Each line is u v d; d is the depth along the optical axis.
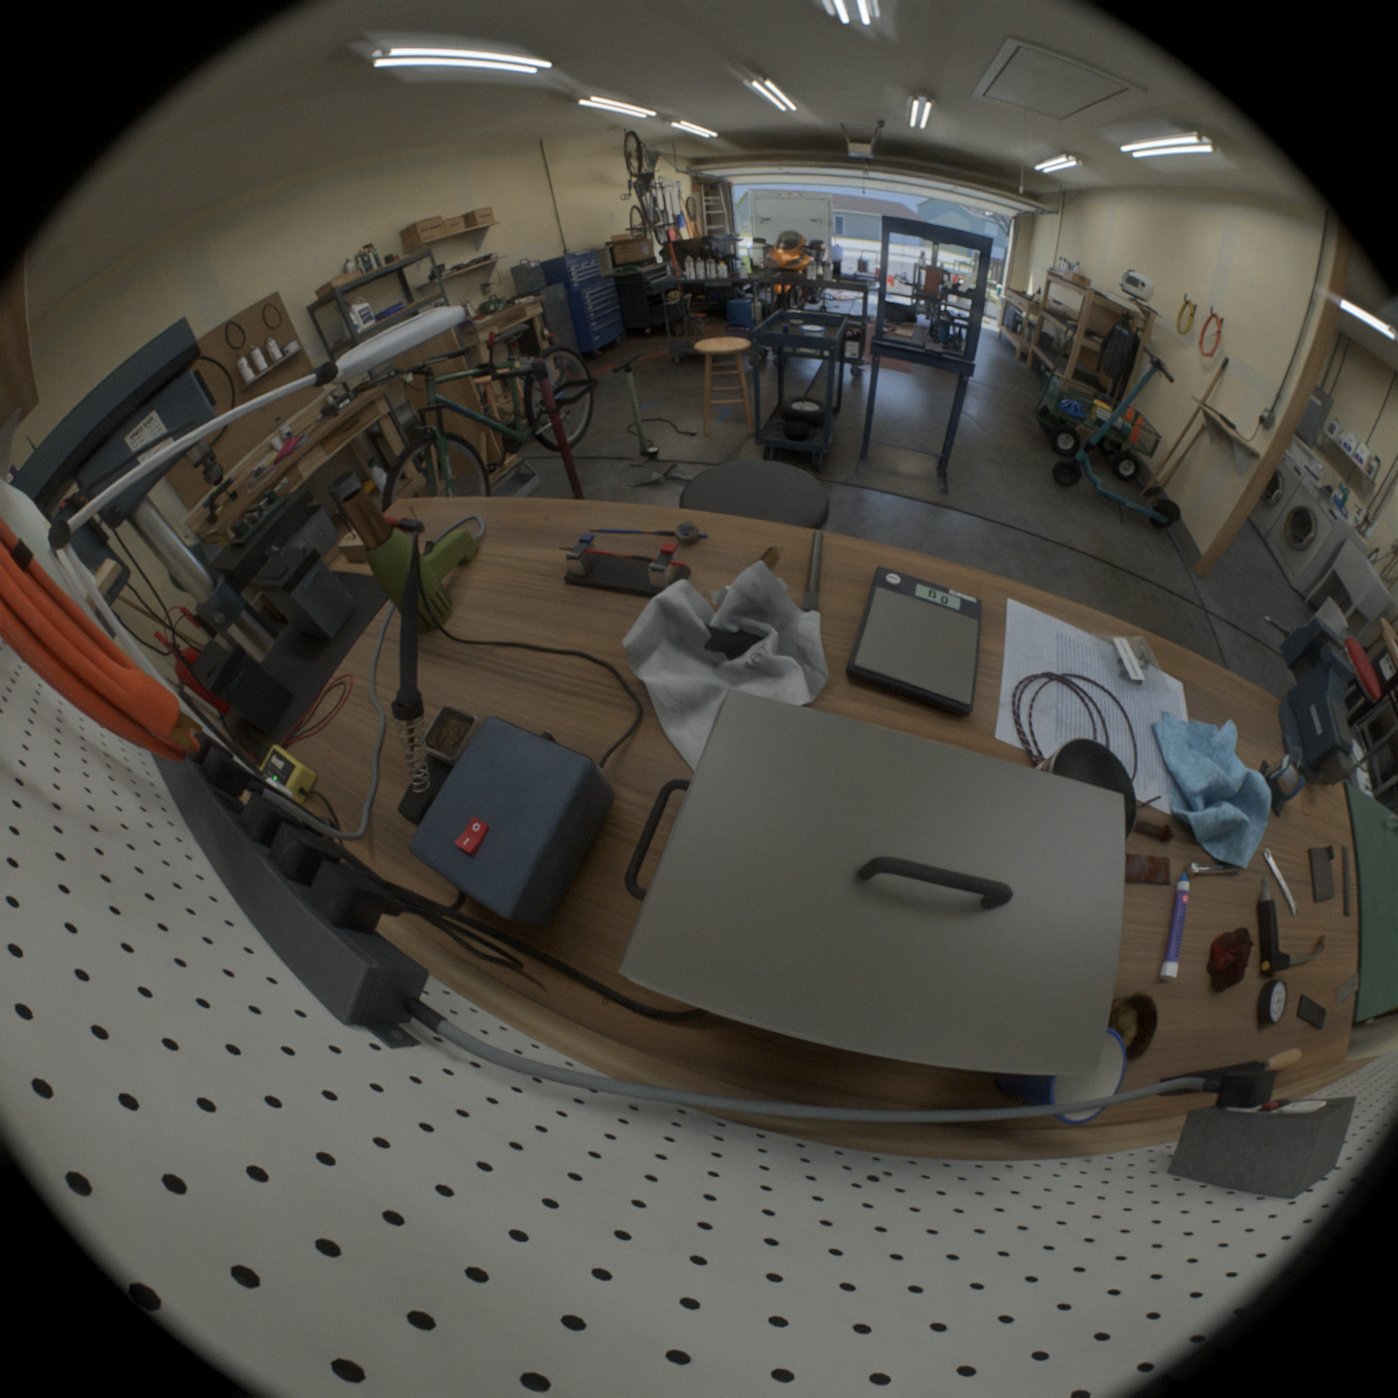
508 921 0.396
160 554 0.492
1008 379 3.239
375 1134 0.080
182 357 0.320
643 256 3.514
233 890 0.166
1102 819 0.203
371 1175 0.061
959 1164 0.165
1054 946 0.175
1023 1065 0.146
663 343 3.964
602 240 3.616
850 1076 0.297
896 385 2.983
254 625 0.784
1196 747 0.367
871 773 0.239
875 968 0.188
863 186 3.810
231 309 1.024
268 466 1.660
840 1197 0.128
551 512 0.727
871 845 0.219
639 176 2.548
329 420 1.812
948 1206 0.112
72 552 0.111
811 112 1.716
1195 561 1.702
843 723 0.256
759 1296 0.057
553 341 3.330
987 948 0.182
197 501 1.453
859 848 0.219
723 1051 0.322
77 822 0.074
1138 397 2.092
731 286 3.920
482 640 0.586
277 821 0.212
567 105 1.300
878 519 2.022
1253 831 0.280
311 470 1.773
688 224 4.914
